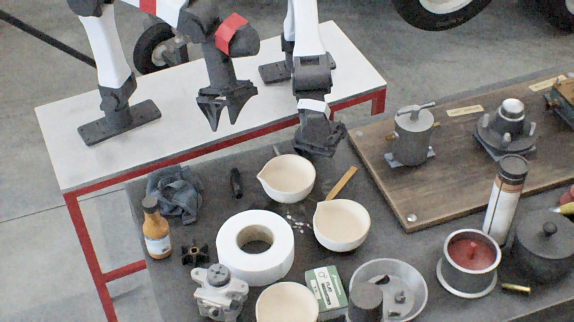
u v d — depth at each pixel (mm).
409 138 1616
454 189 1633
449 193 1626
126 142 1794
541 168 1670
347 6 3670
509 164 1386
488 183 1643
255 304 1464
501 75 3263
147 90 1928
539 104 1819
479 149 1717
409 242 1559
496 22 3539
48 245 2677
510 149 1659
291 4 1691
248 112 1856
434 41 3450
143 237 1590
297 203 1644
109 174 1723
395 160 1693
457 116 1798
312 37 1519
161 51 3222
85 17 1580
